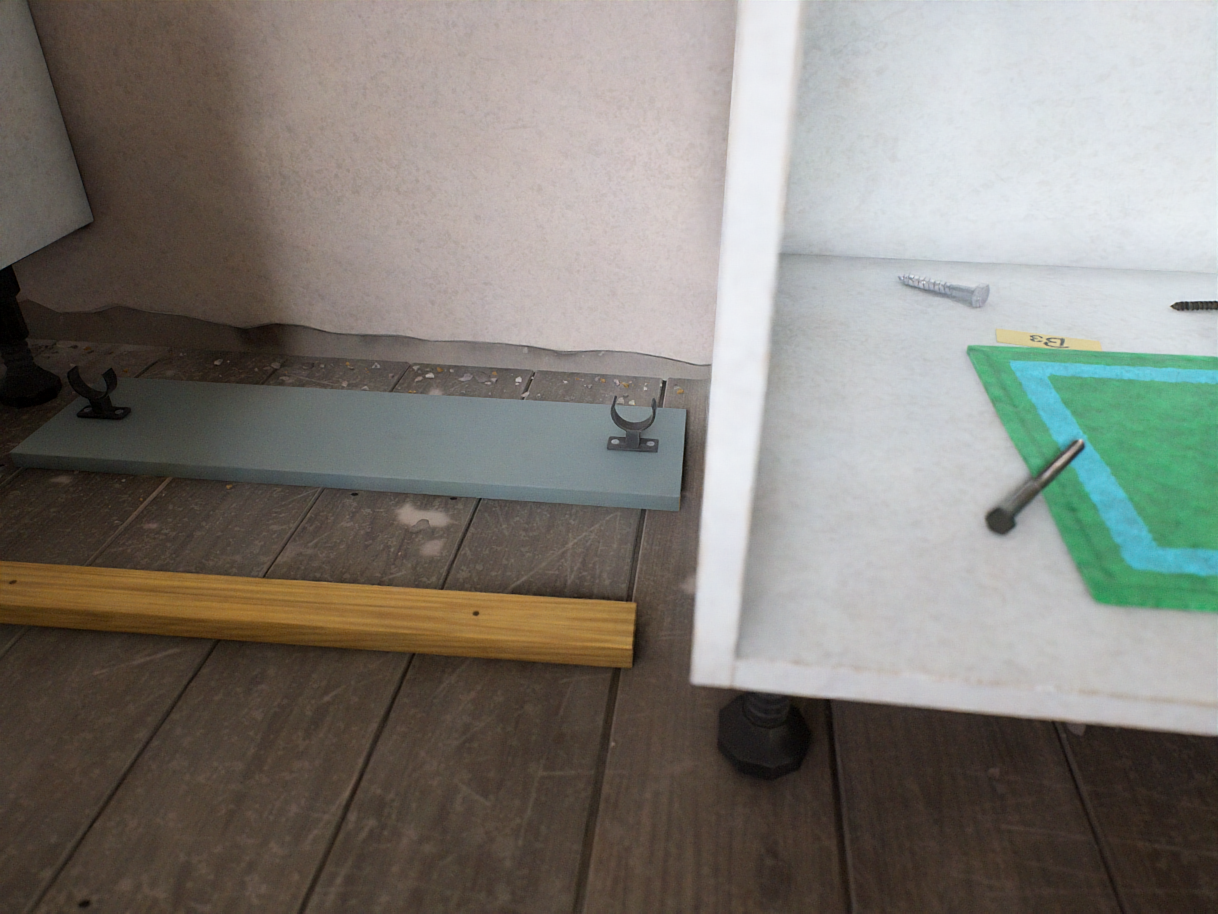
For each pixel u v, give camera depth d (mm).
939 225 777
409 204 890
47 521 752
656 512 762
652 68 795
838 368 617
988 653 390
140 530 742
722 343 311
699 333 922
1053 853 496
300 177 890
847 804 522
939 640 397
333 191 893
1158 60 690
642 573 695
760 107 269
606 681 602
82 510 765
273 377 970
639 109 814
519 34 794
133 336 1030
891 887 479
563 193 864
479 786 532
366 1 797
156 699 589
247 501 776
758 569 438
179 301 983
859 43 711
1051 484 492
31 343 1040
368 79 832
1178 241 758
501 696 591
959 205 766
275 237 928
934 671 381
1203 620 408
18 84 827
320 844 500
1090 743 559
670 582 686
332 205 901
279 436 834
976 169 749
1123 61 693
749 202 284
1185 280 753
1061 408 562
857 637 398
